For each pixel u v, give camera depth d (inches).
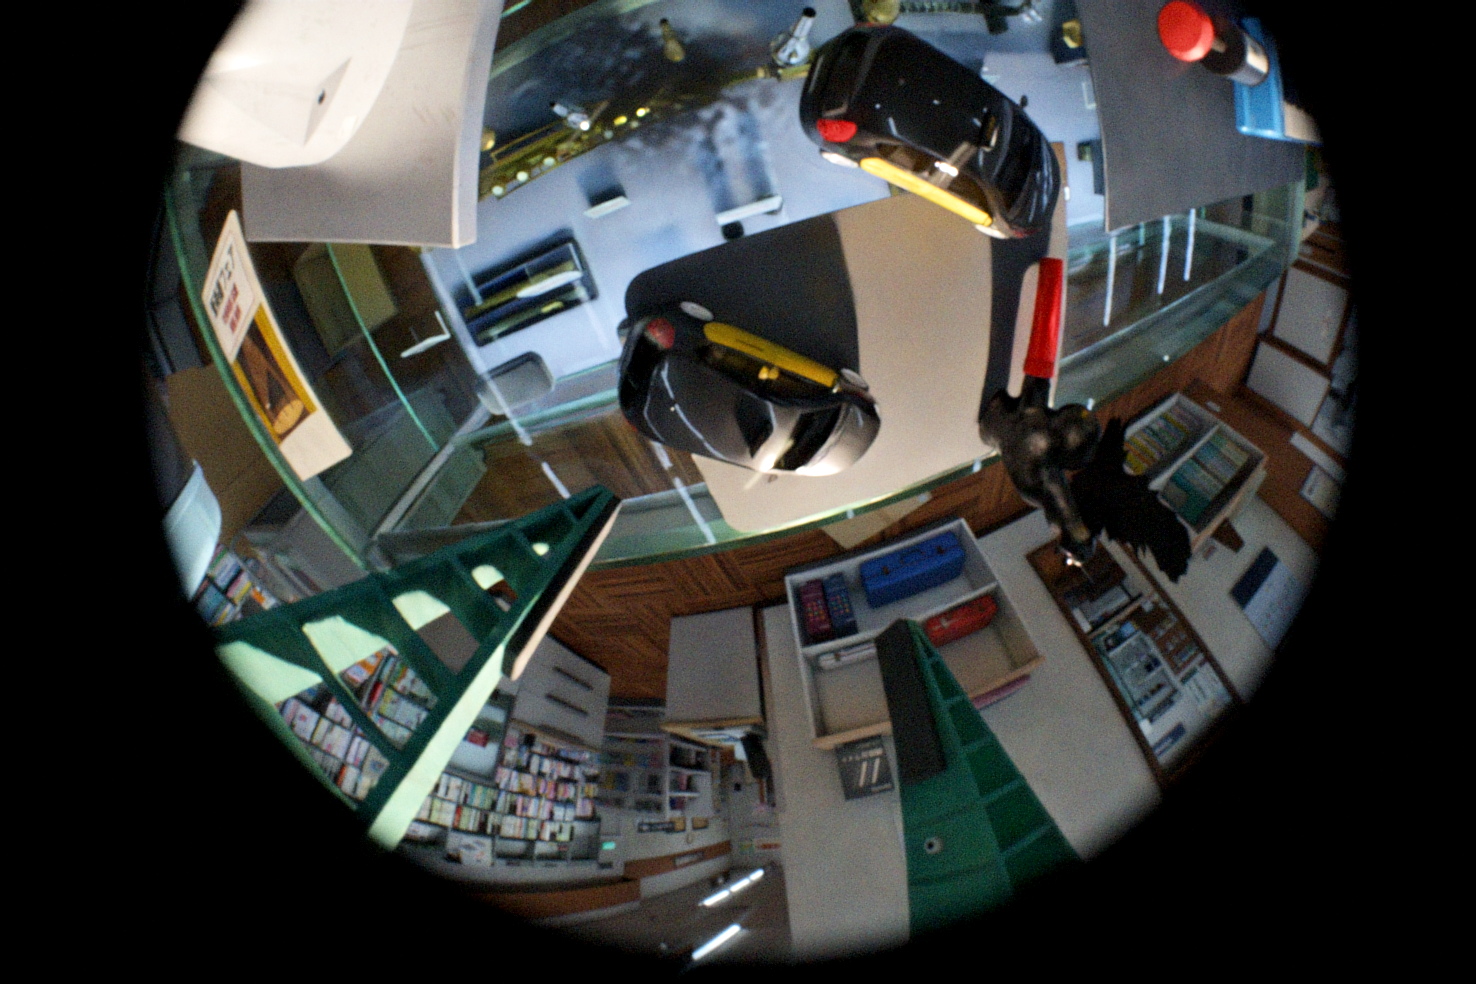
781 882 112.93
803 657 51.08
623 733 98.14
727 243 5.34
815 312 5.90
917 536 64.22
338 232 3.94
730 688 57.02
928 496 42.73
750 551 65.36
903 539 66.32
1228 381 67.89
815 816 30.02
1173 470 46.16
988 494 65.63
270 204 3.26
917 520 66.09
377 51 2.58
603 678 89.15
